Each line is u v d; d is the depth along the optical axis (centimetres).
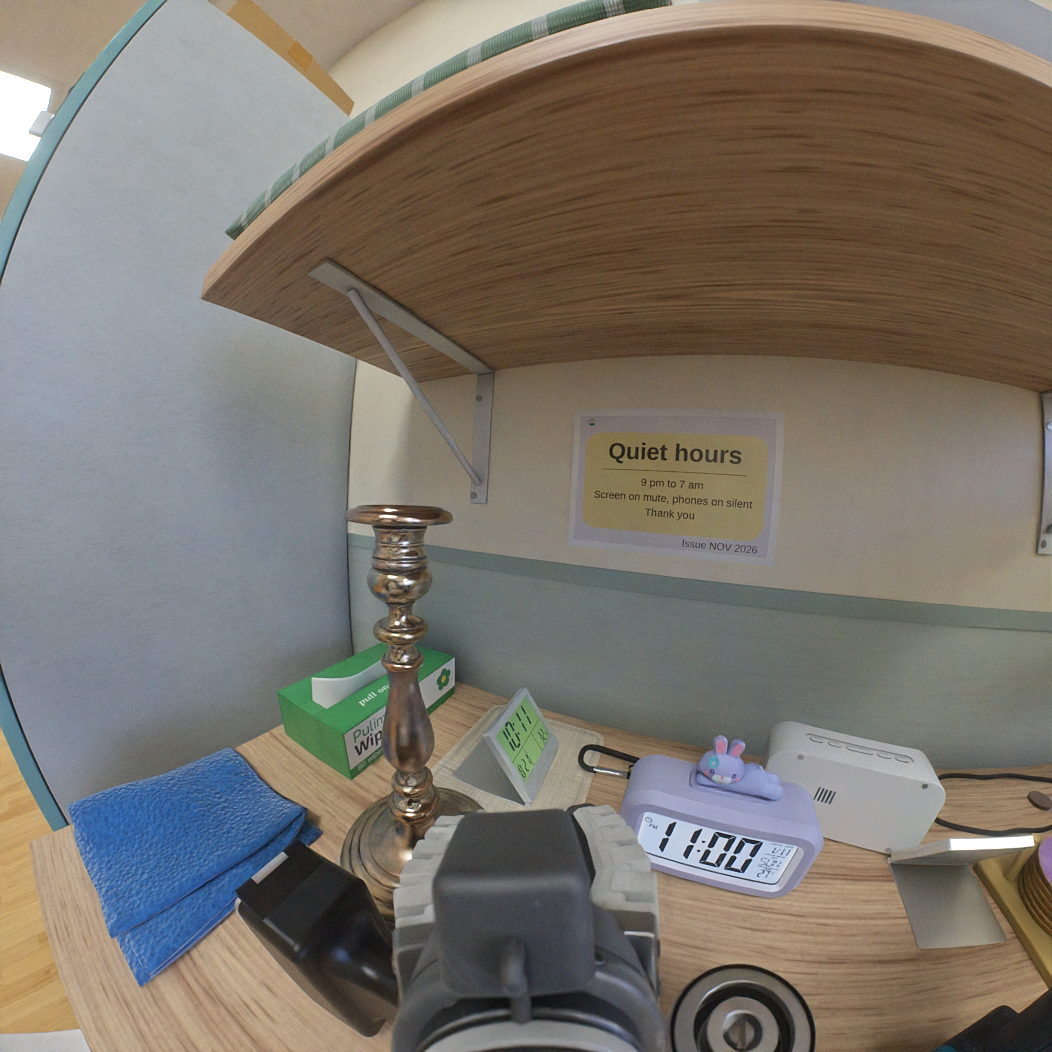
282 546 39.5
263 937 6.2
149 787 14.1
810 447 25.3
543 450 35.8
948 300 11.4
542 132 9.1
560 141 9.5
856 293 14.5
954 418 18.9
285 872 8.7
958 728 18.9
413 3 39.5
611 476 33.0
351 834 17.5
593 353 31.1
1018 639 16.2
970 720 18.3
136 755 21.2
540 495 36.3
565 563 35.7
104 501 20.2
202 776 17.6
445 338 28.5
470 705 37.7
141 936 6.1
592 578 34.3
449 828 10.2
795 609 26.4
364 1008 6.5
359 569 49.3
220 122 18.3
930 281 10.8
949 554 20.1
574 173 11.1
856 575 24.2
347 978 6.4
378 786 23.9
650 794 17.5
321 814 19.8
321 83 31.2
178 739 25.9
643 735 33.0
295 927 6.7
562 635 36.3
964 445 18.7
